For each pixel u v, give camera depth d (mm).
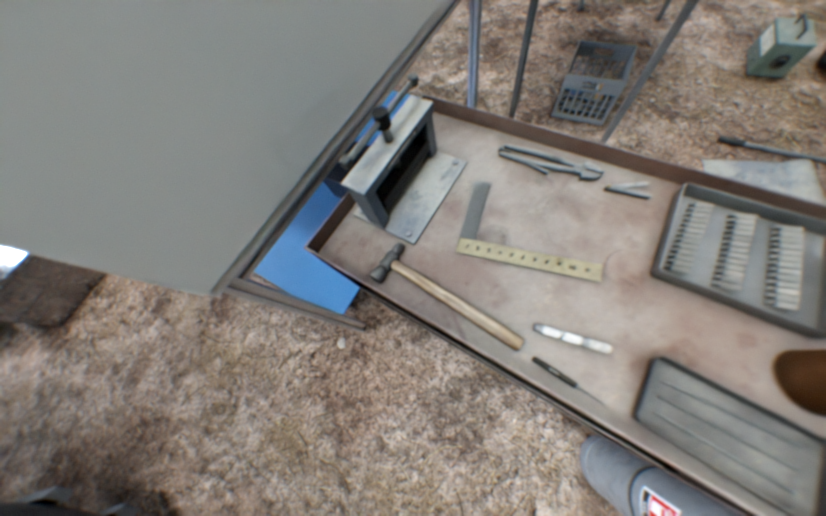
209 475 1195
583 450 1023
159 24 322
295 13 452
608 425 379
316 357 1334
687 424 399
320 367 1311
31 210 294
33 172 285
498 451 1080
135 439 1302
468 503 1029
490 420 1125
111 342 1535
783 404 395
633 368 440
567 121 1694
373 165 497
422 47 830
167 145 374
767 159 1404
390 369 1261
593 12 2081
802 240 459
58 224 315
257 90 448
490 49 2083
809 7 1781
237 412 1284
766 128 1476
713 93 1619
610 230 537
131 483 1227
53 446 1346
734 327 442
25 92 263
